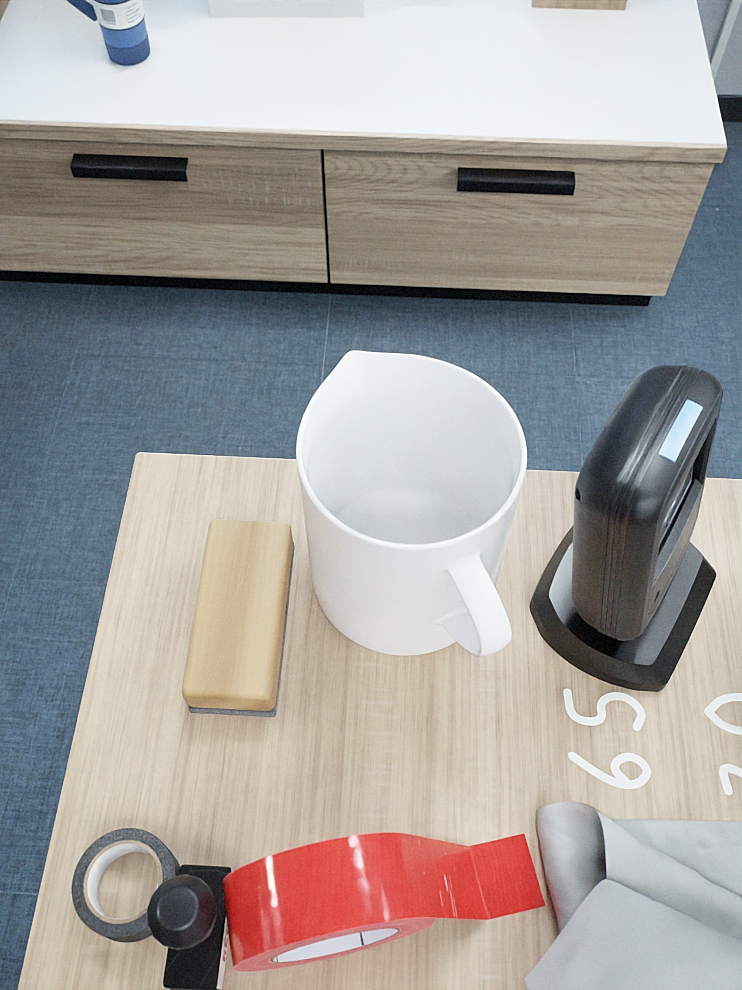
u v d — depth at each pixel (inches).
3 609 63.15
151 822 17.91
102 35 66.85
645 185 64.25
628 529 15.05
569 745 18.65
